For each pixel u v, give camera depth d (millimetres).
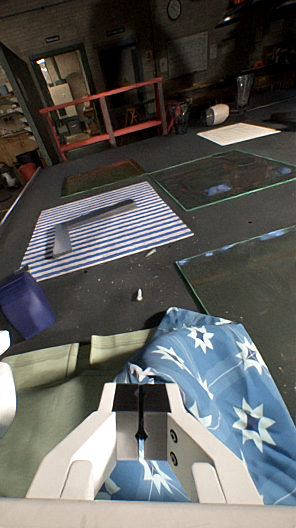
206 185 496
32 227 527
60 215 547
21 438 172
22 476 154
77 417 165
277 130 734
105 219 473
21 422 182
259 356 176
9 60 3758
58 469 50
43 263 385
